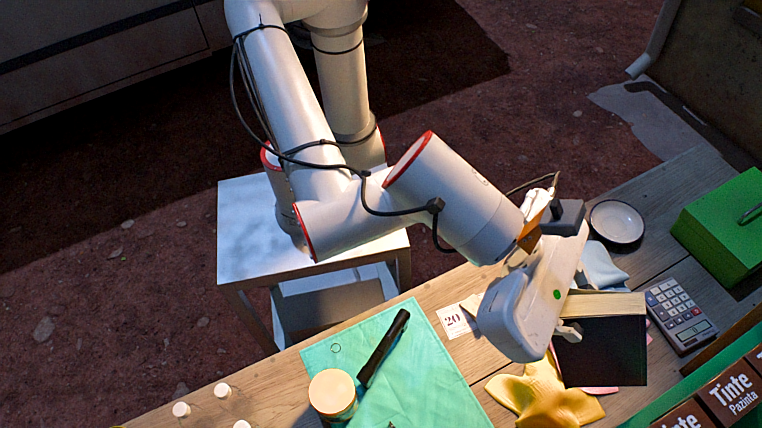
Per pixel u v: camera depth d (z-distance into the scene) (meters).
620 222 1.079
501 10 3.088
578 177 2.184
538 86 2.596
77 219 2.187
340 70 0.855
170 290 1.929
